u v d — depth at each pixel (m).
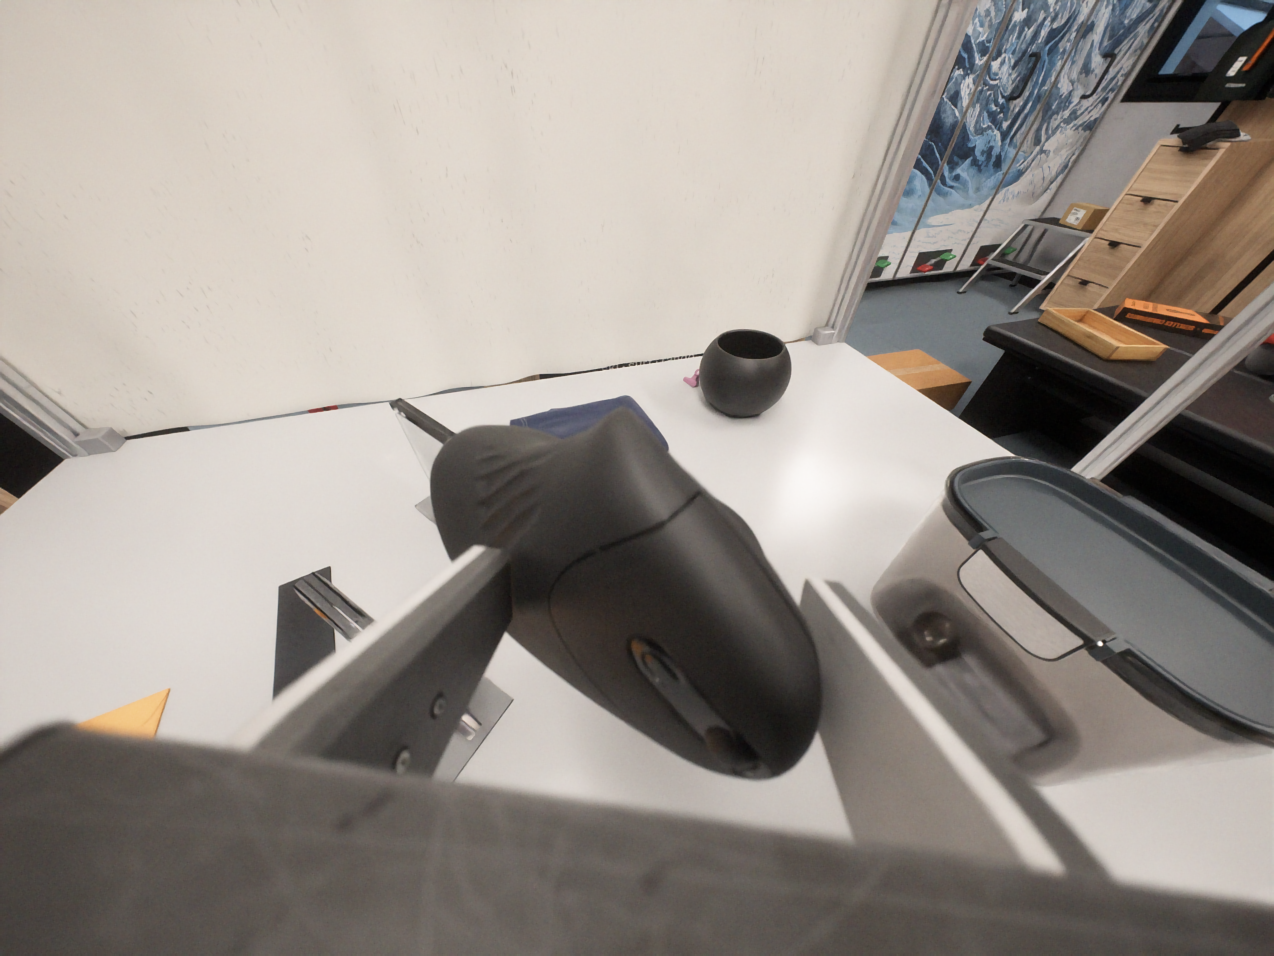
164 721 0.315
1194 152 1.920
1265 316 0.309
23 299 0.461
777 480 0.505
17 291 0.455
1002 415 1.560
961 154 2.375
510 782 0.284
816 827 0.265
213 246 0.474
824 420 0.598
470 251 0.543
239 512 0.475
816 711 0.062
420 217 0.503
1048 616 0.208
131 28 0.359
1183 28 2.151
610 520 0.068
